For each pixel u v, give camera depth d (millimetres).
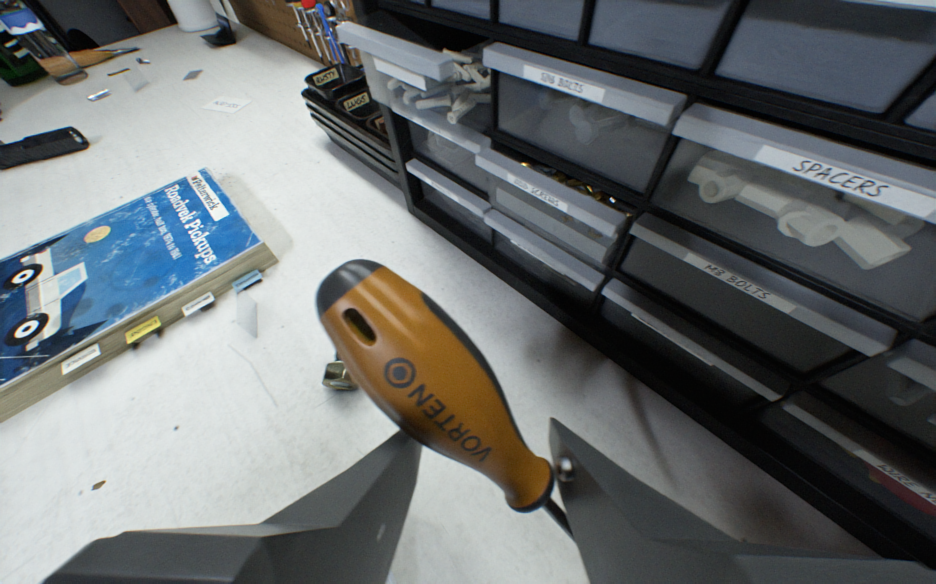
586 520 85
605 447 244
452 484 239
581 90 163
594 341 283
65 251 379
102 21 2247
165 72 764
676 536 60
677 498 223
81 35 1743
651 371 252
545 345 295
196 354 321
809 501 213
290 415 278
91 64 829
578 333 294
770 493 220
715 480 227
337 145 517
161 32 950
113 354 325
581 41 159
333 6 519
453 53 270
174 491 252
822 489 202
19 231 460
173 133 587
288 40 765
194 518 241
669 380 247
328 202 438
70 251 378
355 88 441
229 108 624
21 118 683
